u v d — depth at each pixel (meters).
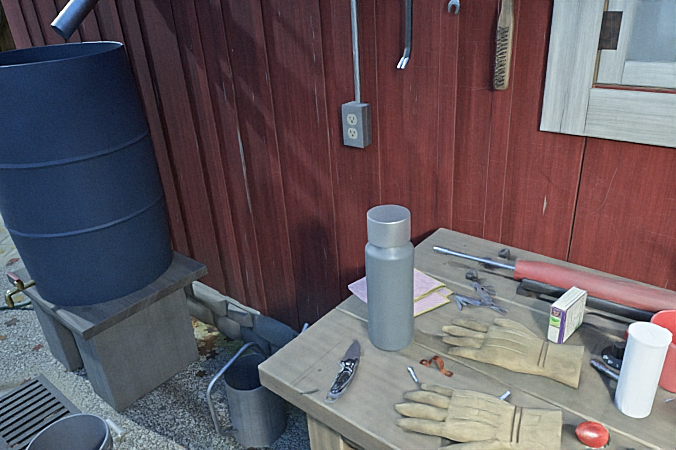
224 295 2.402
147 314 2.050
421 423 0.762
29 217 1.781
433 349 0.940
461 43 1.215
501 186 1.281
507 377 0.865
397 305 0.897
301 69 1.571
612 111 1.039
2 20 4.746
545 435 0.724
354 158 1.569
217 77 1.843
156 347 2.123
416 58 1.306
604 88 1.056
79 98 1.681
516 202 1.279
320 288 1.923
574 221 1.203
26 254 1.894
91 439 1.782
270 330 2.175
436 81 1.294
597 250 1.193
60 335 2.218
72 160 1.716
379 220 0.844
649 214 1.092
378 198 1.558
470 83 1.238
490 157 1.270
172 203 2.404
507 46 1.107
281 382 0.898
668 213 1.068
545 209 1.237
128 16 2.058
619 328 0.954
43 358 2.400
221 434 1.792
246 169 1.939
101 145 1.760
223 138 1.958
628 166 1.083
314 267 1.898
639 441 0.739
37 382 2.250
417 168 1.432
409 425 0.767
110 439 1.680
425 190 1.443
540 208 1.244
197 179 2.173
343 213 1.691
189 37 1.860
